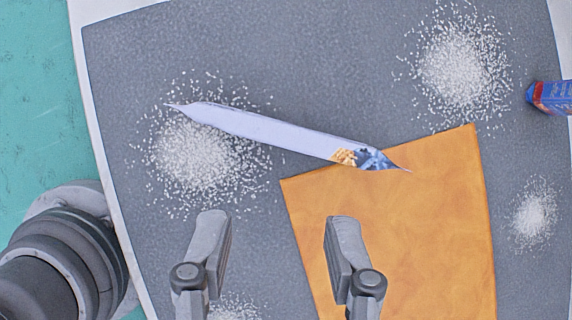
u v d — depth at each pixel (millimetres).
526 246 331
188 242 298
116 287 339
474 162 312
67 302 274
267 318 312
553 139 321
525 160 320
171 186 291
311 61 290
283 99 292
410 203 310
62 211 348
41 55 403
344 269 123
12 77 401
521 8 303
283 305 312
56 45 404
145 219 292
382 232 311
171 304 302
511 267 332
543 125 318
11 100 404
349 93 296
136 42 275
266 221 302
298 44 288
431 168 309
